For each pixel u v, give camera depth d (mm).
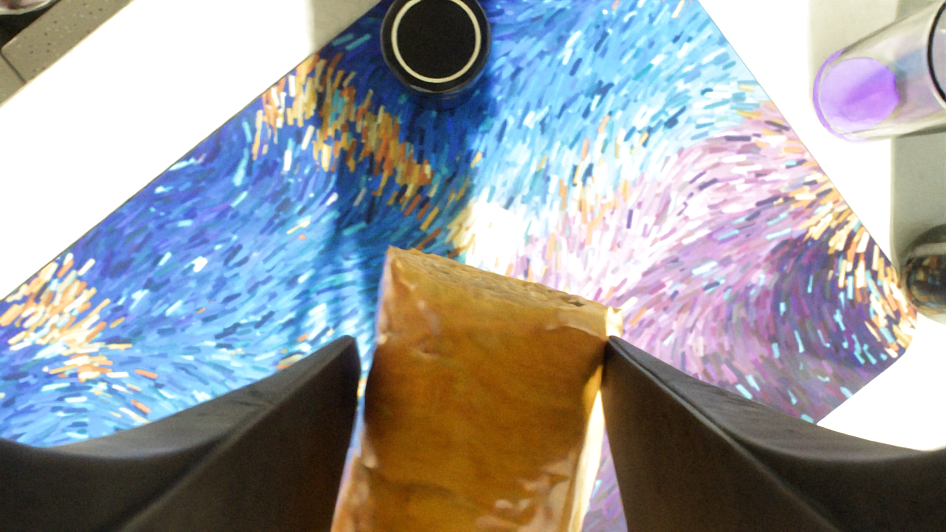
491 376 125
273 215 328
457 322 124
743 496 71
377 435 131
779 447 66
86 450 63
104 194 326
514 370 125
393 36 272
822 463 57
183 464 65
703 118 332
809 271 339
